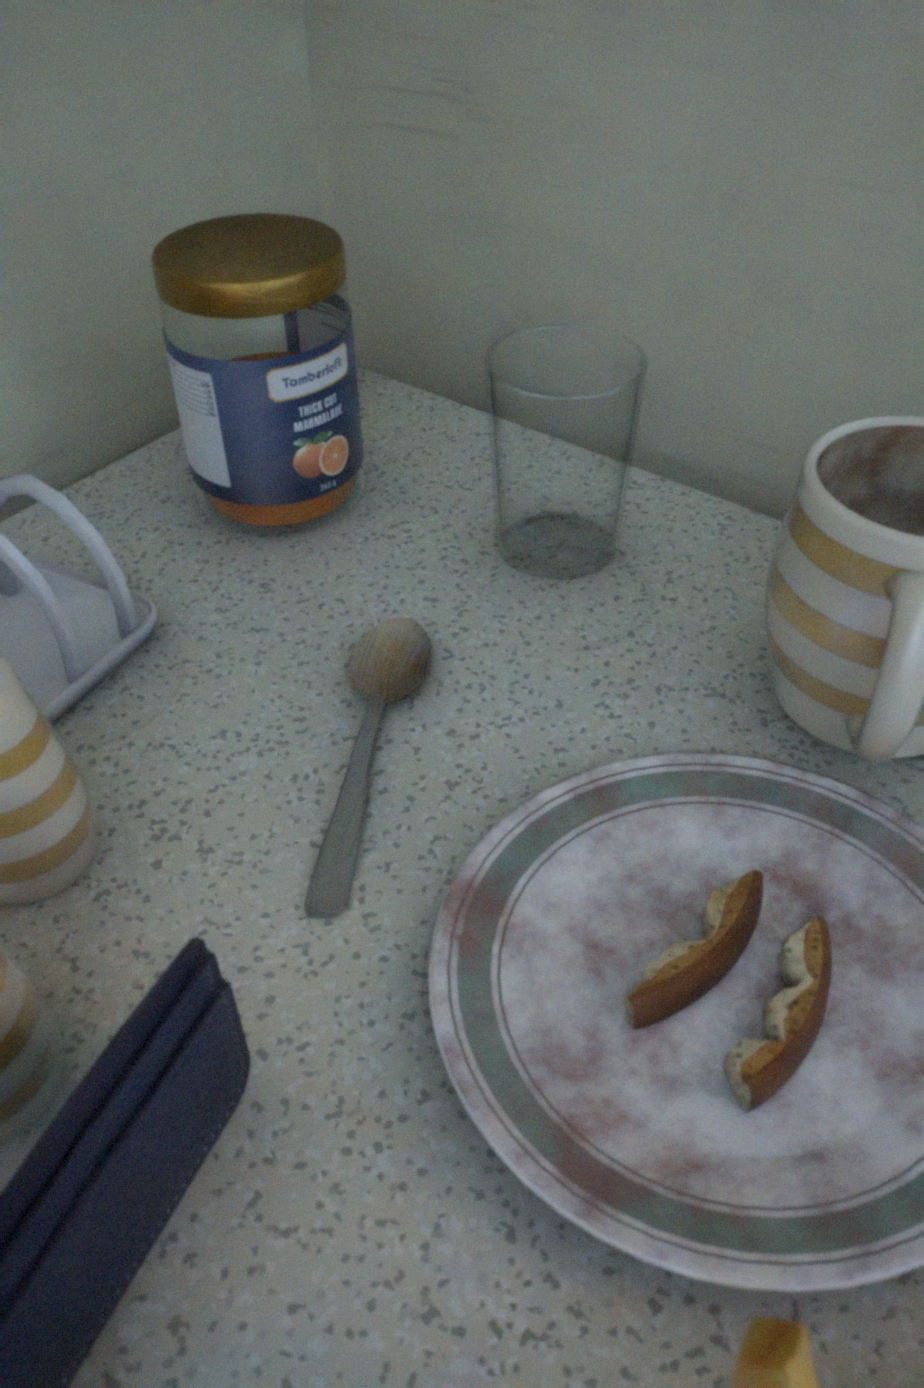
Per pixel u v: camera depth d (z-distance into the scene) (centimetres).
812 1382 18.2
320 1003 31.2
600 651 42.1
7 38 44.1
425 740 38.8
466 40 50.1
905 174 41.8
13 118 45.6
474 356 59.9
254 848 35.3
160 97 50.5
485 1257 26.1
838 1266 24.5
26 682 40.5
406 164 55.8
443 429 54.5
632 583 45.2
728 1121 27.9
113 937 32.9
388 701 39.4
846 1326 24.9
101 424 55.3
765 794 35.0
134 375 55.7
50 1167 22.2
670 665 41.5
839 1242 25.0
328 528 48.4
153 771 37.9
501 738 38.8
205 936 32.9
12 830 31.6
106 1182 23.5
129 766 38.1
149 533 48.3
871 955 31.4
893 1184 26.1
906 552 31.9
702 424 53.3
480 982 30.2
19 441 52.0
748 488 53.7
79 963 32.3
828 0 40.2
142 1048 24.2
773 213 45.7
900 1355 24.5
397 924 33.1
